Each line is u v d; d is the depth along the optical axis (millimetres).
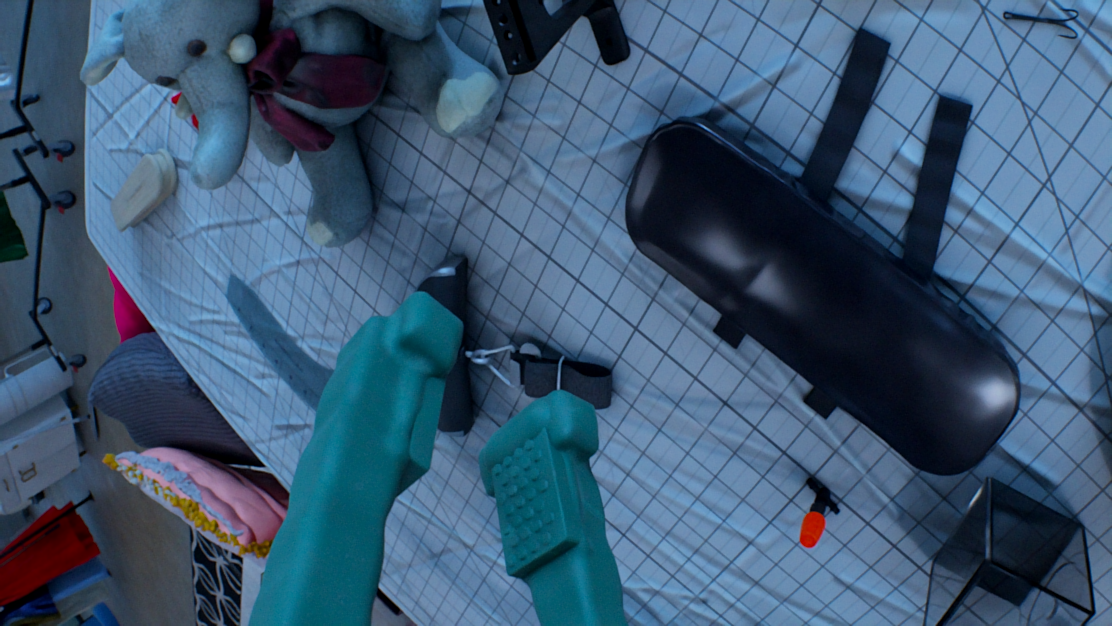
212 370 816
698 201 377
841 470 426
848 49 339
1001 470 367
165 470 1492
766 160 367
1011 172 314
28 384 3844
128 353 1499
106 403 1667
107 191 837
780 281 367
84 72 366
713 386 455
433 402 150
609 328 482
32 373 3900
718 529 494
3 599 4267
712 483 483
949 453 350
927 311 334
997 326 344
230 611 3852
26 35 2576
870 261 342
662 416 485
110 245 884
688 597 533
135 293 882
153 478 1479
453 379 542
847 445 419
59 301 3789
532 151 464
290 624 96
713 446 471
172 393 1411
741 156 361
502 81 457
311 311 654
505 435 184
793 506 454
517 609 652
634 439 504
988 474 373
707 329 443
